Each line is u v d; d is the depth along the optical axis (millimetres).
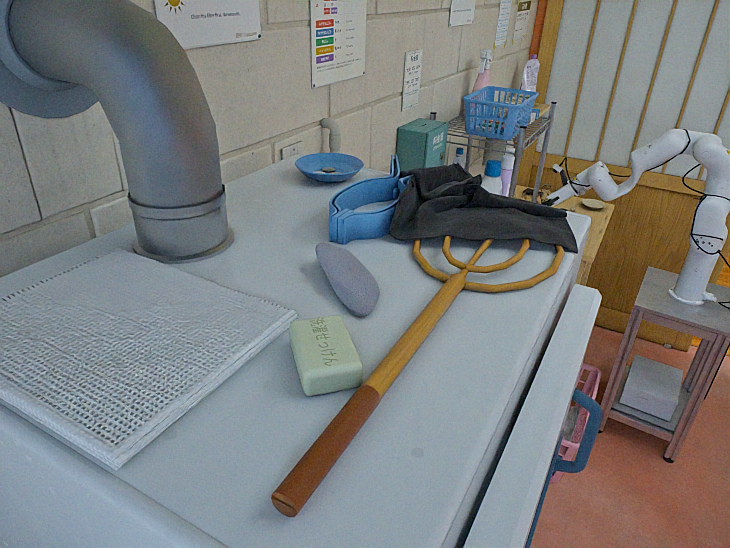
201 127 549
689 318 1881
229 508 324
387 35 1301
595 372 2232
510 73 2371
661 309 1927
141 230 585
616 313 2867
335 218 631
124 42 506
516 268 605
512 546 369
